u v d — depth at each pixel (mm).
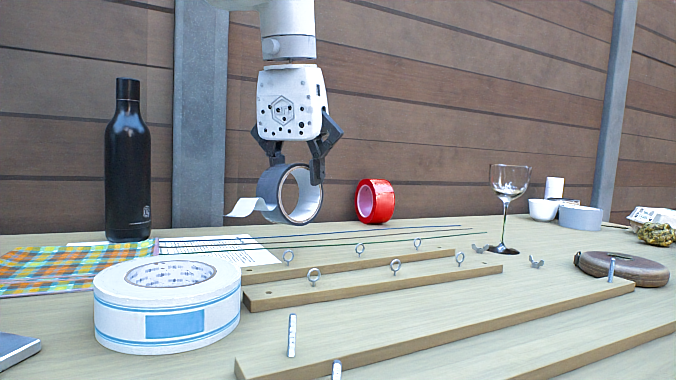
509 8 1168
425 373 281
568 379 306
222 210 808
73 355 299
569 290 483
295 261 542
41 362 287
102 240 642
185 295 312
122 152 598
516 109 1240
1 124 642
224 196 837
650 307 437
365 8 938
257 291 422
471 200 1196
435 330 351
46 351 302
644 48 1565
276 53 504
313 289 438
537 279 567
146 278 383
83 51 684
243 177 851
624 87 1471
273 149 578
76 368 283
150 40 731
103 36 695
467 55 1112
